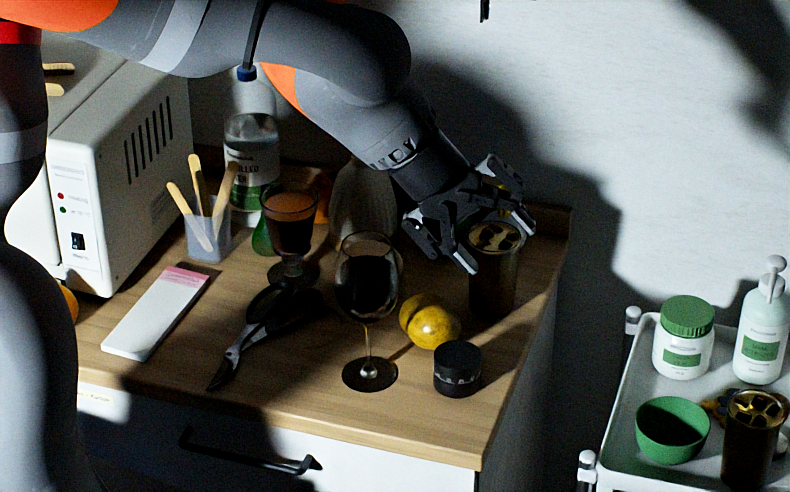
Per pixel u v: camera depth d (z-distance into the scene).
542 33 2.128
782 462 2.011
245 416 2.007
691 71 2.088
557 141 2.225
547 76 2.166
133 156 2.129
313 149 2.375
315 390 2.018
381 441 1.953
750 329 2.092
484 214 2.322
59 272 2.187
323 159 2.381
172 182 2.272
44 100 1.515
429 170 1.632
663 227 2.254
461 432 1.950
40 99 1.504
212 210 2.367
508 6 2.120
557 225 2.291
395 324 2.133
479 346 2.093
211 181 2.435
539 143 2.237
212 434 2.072
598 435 2.538
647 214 2.250
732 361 2.186
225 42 1.496
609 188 2.244
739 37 2.033
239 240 2.301
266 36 1.498
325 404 1.995
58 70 2.165
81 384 2.099
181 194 2.179
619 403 2.095
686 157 2.171
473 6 2.137
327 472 2.043
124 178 2.116
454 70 2.210
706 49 2.060
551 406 2.533
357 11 1.535
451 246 1.703
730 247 2.237
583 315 2.399
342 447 2.005
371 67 1.532
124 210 2.137
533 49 2.148
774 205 2.170
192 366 2.058
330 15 1.516
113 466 1.933
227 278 2.222
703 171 2.175
